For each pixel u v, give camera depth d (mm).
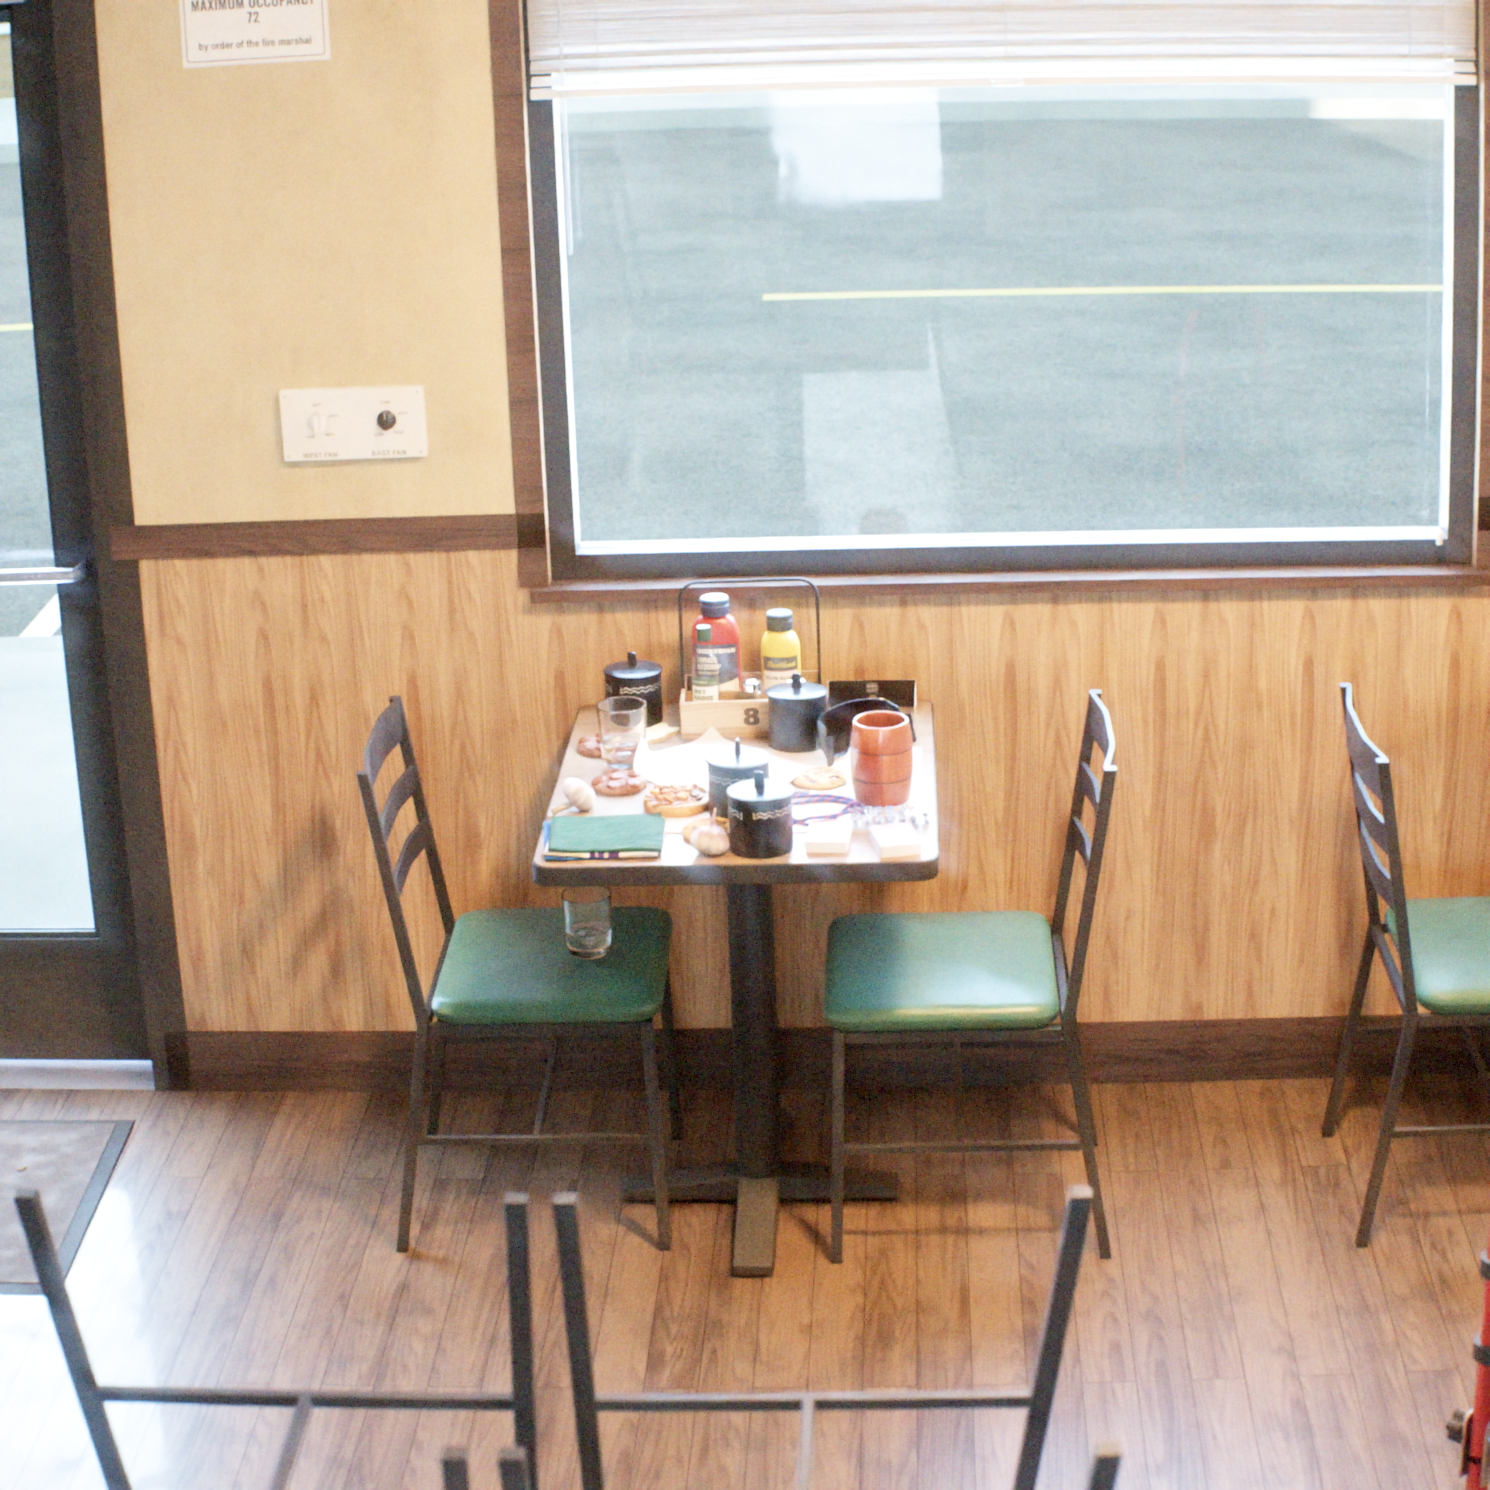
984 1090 5490
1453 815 5298
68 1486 4320
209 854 5453
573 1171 5252
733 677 5147
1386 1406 4395
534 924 5114
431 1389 4573
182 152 5043
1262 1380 4490
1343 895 5358
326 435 5167
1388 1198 5015
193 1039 5568
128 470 5223
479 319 5111
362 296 5108
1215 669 5237
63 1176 5263
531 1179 5229
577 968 4933
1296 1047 5451
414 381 5152
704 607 5113
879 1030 4783
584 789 4747
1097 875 4680
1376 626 5195
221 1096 5579
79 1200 5175
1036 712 5280
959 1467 4311
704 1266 4915
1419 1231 4899
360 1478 4337
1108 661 5243
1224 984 5425
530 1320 2603
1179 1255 4874
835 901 5414
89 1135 5416
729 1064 5522
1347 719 4865
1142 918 5393
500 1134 5398
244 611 5301
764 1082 5035
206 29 4969
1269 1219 4972
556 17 4952
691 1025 5507
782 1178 5093
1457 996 4722
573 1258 2581
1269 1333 4621
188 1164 5317
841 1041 4789
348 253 5086
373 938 5488
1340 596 5182
